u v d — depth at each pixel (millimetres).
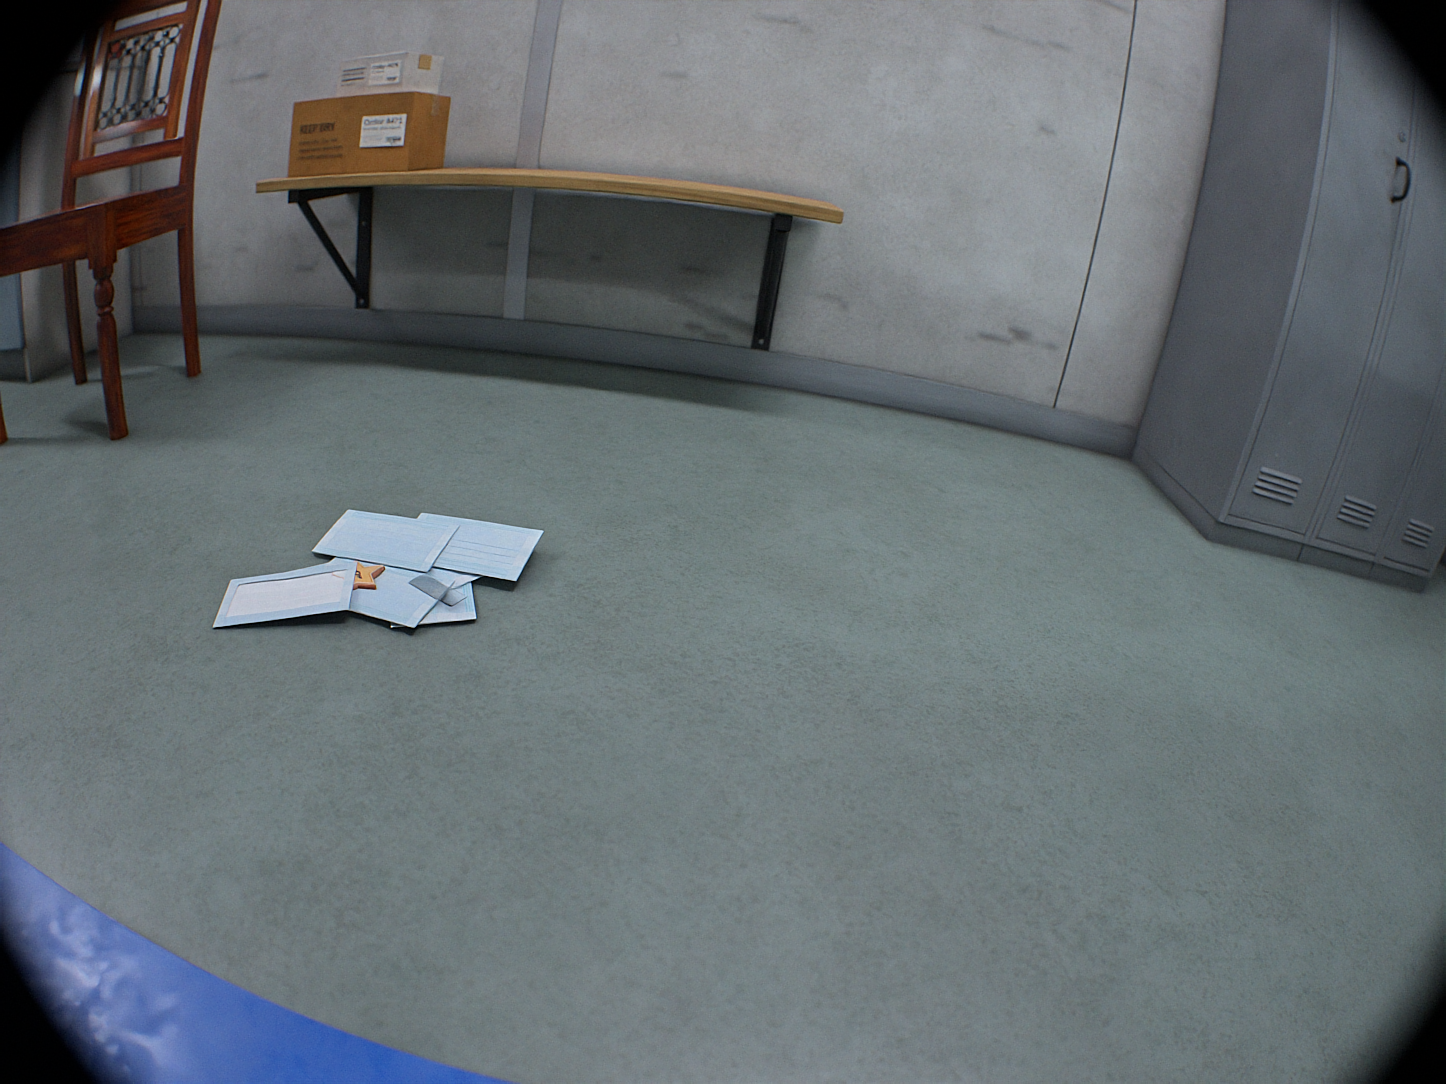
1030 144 1380
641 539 995
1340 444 1193
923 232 1504
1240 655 954
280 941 407
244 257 1552
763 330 1594
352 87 1158
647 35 1312
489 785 591
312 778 548
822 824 614
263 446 1079
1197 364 1413
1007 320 1585
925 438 1543
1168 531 1337
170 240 1512
